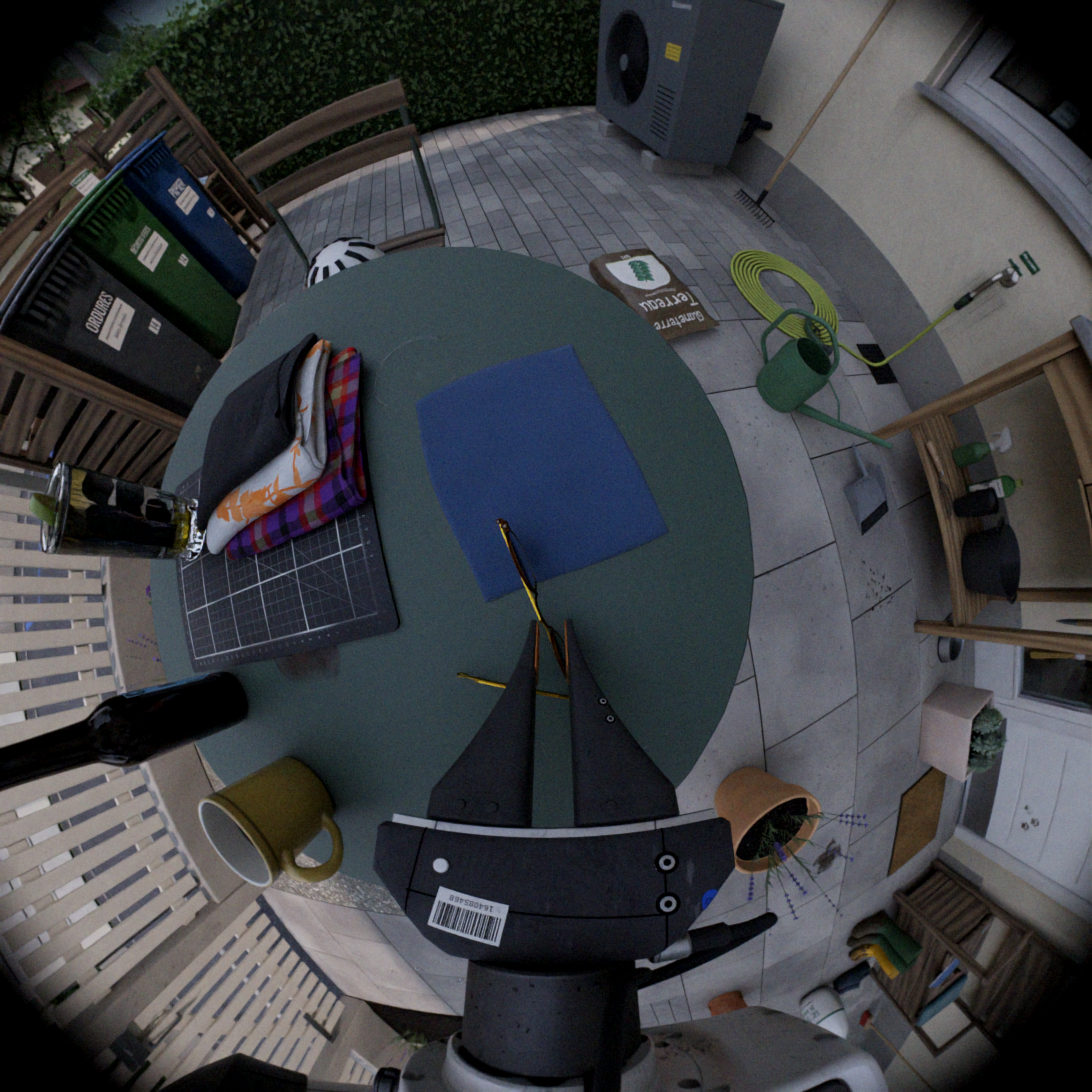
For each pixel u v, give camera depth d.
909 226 0.467
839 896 0.667
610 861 0.077
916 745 0.742
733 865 0.068
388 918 0.801
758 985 0.604
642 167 1.117
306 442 0.199
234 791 0.135
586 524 0.215
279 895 0.819
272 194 0.336
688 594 0.208
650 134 0.897
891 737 0.768
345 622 0.215
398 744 0.208
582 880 0.072
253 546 0.212
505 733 0.130
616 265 0.941
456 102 1.145
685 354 0.967
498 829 0.097
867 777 0.758
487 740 0.127
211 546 0.211
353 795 0.204
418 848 0.081
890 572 0.846
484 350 0.234
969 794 0.601
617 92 0.839
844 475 0.895
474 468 0.223
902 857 0.637
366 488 0.224
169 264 0.598
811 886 0.703
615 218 1.059
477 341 0.235
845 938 0.592
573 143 1.175
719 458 0.215
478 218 1.098
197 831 0.685
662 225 1.045
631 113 0.872
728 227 1.035
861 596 0.849
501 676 0.210
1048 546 0.352
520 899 0.067
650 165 1.058
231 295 1.146
